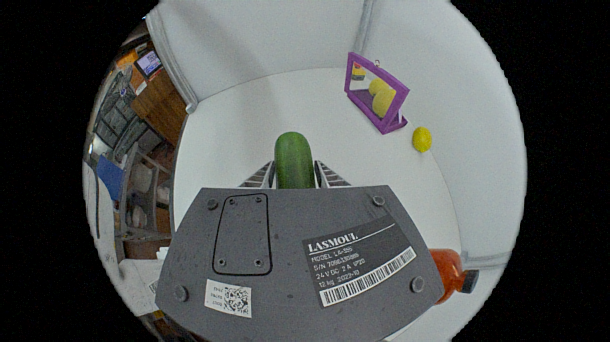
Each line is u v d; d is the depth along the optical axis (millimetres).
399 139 334
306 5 196
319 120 346
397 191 267
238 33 239
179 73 235
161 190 759
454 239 190
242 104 380
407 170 291
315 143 314
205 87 375
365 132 336
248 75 431
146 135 957
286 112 358
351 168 289
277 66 443
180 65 216
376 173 285
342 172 284
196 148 308
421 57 187
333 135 326
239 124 340
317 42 373
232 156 296
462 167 196
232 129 333
